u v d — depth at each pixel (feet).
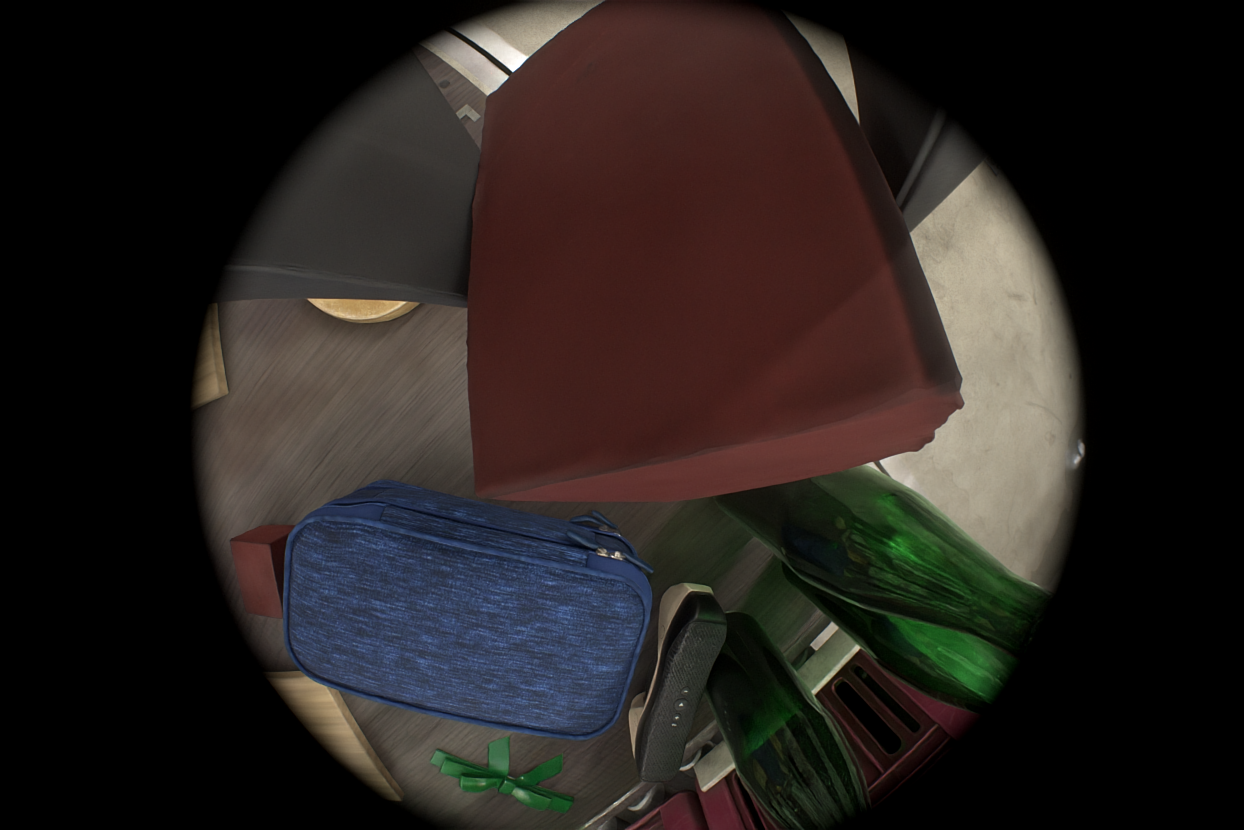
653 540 1.281
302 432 1.095
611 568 0.949
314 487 1.116
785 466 0.168
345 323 1.085
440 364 1.137
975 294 3.745
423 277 0.170
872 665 1.241
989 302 3.782
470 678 0.886
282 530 1.060
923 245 3.601
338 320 1.081
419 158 0.165
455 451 1.168
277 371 1.066
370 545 0.833
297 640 0.826
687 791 1.354
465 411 1.161
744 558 1.333
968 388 3.832
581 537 0.953
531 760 1.304
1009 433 3.984
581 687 0.926
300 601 0.819
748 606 1.354
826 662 1.317
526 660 0.901
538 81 0.178
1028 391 3.981
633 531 1.269
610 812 1.387
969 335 3.776
